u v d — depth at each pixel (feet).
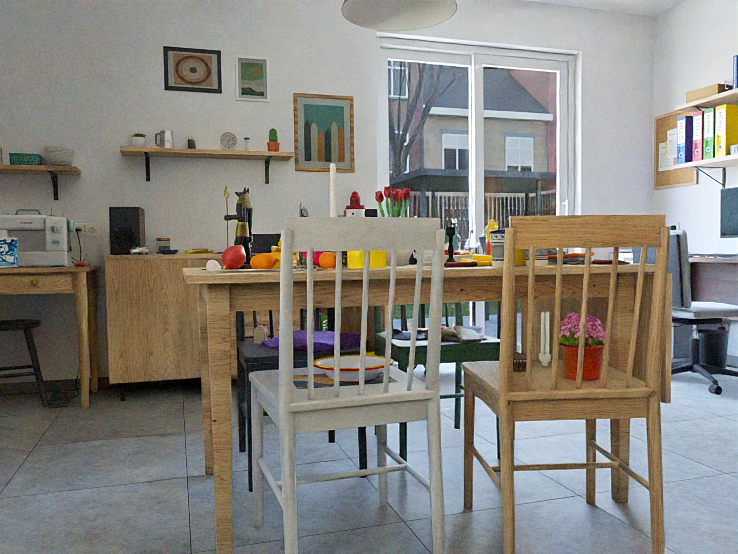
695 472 7.376
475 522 6.097
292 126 13.399
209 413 7.435
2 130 11.789
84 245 12.288
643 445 8.413
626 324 6.384
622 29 15.751
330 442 8.701
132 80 12.424
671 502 6.515
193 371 11.512
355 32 13.723
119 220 11.548
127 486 7.171
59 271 10.628
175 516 6.331
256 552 5.546
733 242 13.895
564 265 6.312
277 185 13.355
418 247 4.879
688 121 13.892
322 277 5.256
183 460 8.049
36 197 12.004
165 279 11.301
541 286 6.114
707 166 13.845
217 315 5.174
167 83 12.570
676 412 10.081
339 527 6.029
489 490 6.906
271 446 8.582
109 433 9.313
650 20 15.989
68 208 12.177
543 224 4.817
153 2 12.480
